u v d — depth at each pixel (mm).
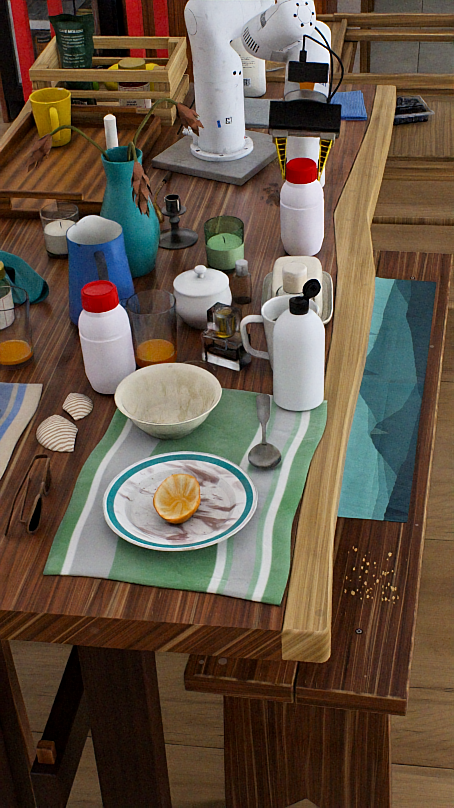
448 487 2843
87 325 1808
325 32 2161
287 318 1755
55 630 1520
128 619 1491
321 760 2027
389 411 2320
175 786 2208
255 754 2049
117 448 1759
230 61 2397
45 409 1851
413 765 2223
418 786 2185
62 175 2493
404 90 2887
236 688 1815
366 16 3204
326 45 2161
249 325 2017
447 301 2633
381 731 1960
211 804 2174
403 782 2193
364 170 2468
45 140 2081
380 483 2150
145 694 1713
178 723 2323
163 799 1864
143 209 1939
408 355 2469
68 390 1889
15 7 3751
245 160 2489
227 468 1680
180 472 1691
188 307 1977
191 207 2370
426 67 4961
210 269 2021
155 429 1731
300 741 2010
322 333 1765
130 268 2140
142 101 2700
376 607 1910
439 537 2707
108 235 2028
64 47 2660
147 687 1709
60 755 1809
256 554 1569
